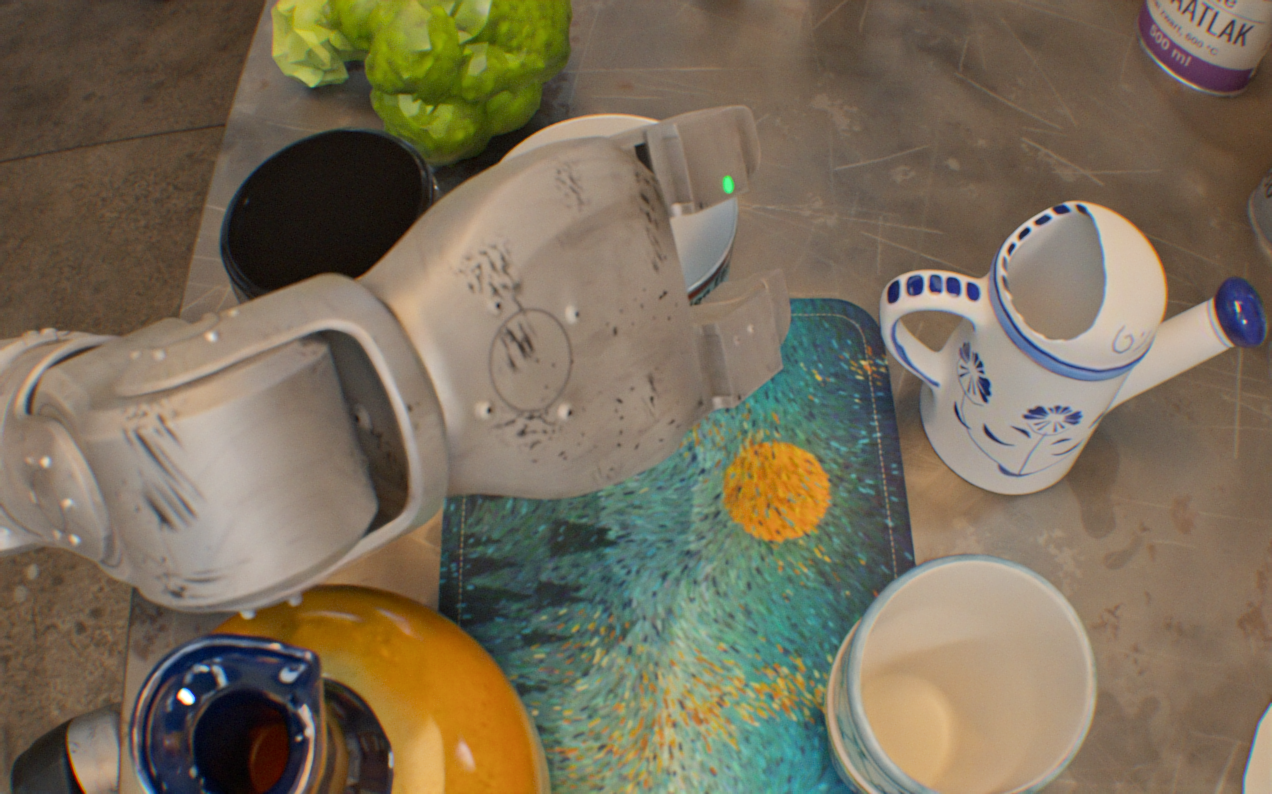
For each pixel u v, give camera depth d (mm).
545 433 227
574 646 384
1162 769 358
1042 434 377
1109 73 552
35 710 1201
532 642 385
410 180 352
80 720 551
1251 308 333
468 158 482
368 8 408
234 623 263
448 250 213
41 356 230
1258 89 557
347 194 350
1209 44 515
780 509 413
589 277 233
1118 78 550
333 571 197
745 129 316
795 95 530
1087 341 325
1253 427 436
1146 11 553
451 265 212
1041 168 510
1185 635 386
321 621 259
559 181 230
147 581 176
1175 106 541
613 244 238
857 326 456
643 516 411
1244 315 332
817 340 452
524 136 512
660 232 250
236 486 170
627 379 245
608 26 555
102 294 1546
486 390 215
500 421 219
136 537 172
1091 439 432
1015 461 396
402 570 400
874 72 541
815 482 419
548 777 280
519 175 225
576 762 362
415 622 264
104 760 531
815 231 484
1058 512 415
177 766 198
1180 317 362
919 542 409
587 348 235
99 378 197
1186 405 441
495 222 218
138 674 373
